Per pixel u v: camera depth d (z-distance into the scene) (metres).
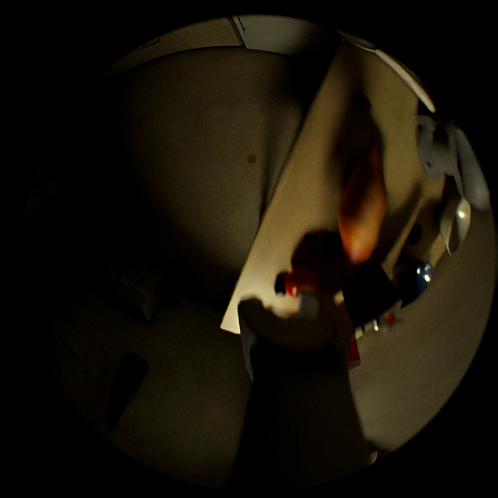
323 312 0.104
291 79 0.415
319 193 0.181
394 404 0.118
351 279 0.256
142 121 0.568
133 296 0.955
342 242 0.180
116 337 0.809
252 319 0.105
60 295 0.566
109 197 0.950
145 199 0.955
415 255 0.200
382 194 0.117
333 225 0.203
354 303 0.221
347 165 0.151
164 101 0.498
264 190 0.860
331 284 0.268
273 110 0.567
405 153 0.110
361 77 0.058
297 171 0.169
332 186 0.172
